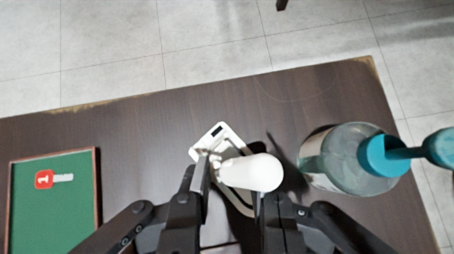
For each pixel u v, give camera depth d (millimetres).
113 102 304
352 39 1154
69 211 270
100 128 296
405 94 1078
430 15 1163
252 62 1153
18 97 1174
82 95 1159
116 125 296
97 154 283
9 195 271
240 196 269
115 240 74
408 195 260
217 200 269
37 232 266
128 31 1229
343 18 1183
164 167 281
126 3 1270
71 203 272
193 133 289
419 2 1182
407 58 1117
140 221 82
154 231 87
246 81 301
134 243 88
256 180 86
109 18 1254
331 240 76
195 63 1167
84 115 301
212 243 259
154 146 287
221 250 250
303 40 1167
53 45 1233
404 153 143
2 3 1312
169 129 291
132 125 295
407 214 256
